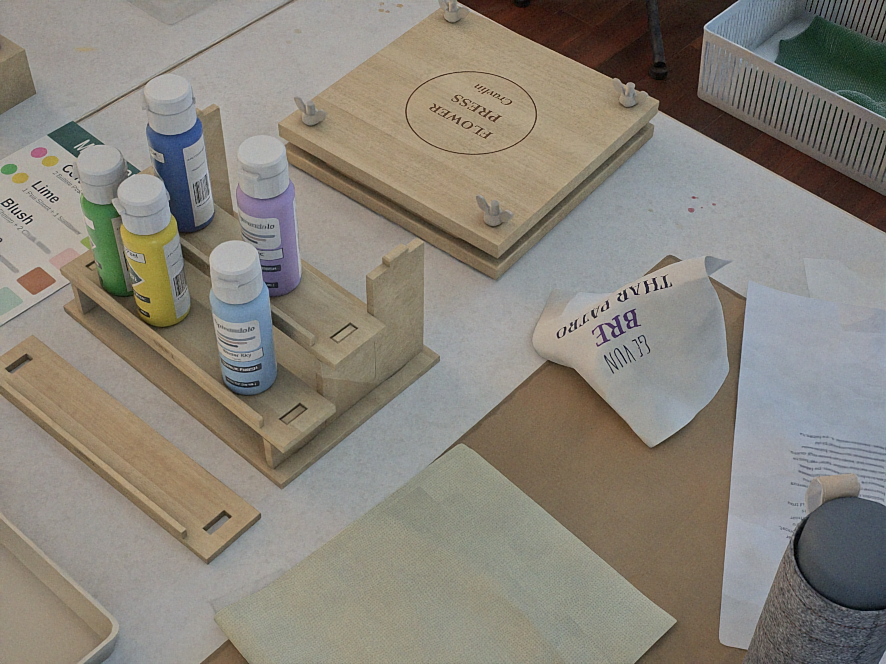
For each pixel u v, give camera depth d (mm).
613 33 2573
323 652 724
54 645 726
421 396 852
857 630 577
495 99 995
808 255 944
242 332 757
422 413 842
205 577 760
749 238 954
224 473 809
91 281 852
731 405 850
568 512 793
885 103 2347
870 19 2511
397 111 984
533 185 932
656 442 822
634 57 2523
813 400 853
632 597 753
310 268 918
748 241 952
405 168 941
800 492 804
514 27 2581
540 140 965
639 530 786
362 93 997
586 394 854
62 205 963
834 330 894
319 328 790
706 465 818
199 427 832
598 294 902
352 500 797
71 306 890
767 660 631
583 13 2616
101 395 840
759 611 750
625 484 808
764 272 932
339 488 803
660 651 733
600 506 796
